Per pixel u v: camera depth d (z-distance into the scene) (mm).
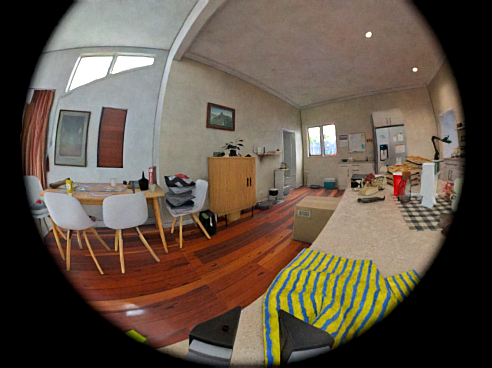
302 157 4994
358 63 2043
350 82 2866
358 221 331
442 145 1157
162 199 1768
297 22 1453
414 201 279
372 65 1936
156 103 2608
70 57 1017
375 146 2754
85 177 1463
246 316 101
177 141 2027
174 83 2011
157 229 1628
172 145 1967
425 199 216
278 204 3034
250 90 3271
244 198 2284
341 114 3954
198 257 1170
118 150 2067
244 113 3067
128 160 2150
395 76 1937
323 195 3334
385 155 2419
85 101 1485
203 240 1543
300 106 5062
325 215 1294
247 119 3117
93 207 1144
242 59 2476
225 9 1288
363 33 1254
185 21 1940
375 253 162
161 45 2466
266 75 3074
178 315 407
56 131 1011
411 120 2092
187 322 366
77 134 1382
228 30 1698
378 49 1433
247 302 609
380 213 325
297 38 1795
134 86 2241
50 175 863
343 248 227
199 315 449
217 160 2048
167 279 747
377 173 2588
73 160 1297
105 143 1878
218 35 1793
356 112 3545
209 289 730
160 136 1844
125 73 2066
